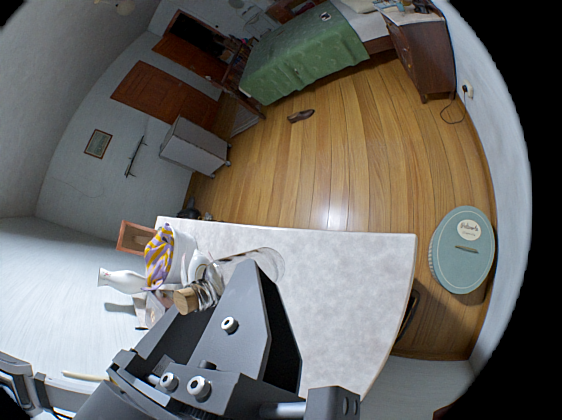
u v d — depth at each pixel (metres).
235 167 2.241
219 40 3.331
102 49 1.408
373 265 0.163
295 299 0.229
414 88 0.671
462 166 0.415
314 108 1.466
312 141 1.400
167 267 0.406
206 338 0.058
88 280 0.784
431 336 0.340
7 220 0.731
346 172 1.091
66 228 1.793
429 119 0.602
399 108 0.796
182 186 3.068
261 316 0.053
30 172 1.152
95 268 1.018
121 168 2.404
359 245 0.185
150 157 2.703
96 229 2.143
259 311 0.056
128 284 0.677
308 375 0.159
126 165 2.454
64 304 0.444
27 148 0.937
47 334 0.234
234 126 2.628
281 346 0.056
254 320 0.053
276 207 1.523
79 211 1.980
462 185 0.416
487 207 0.245
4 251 0.389
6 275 0.278
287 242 0.274
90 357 0.275
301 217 1.296
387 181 0.841
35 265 0.547
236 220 1.903
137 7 1.227
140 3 1.182
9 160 0.665
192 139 2.023
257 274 0.082
